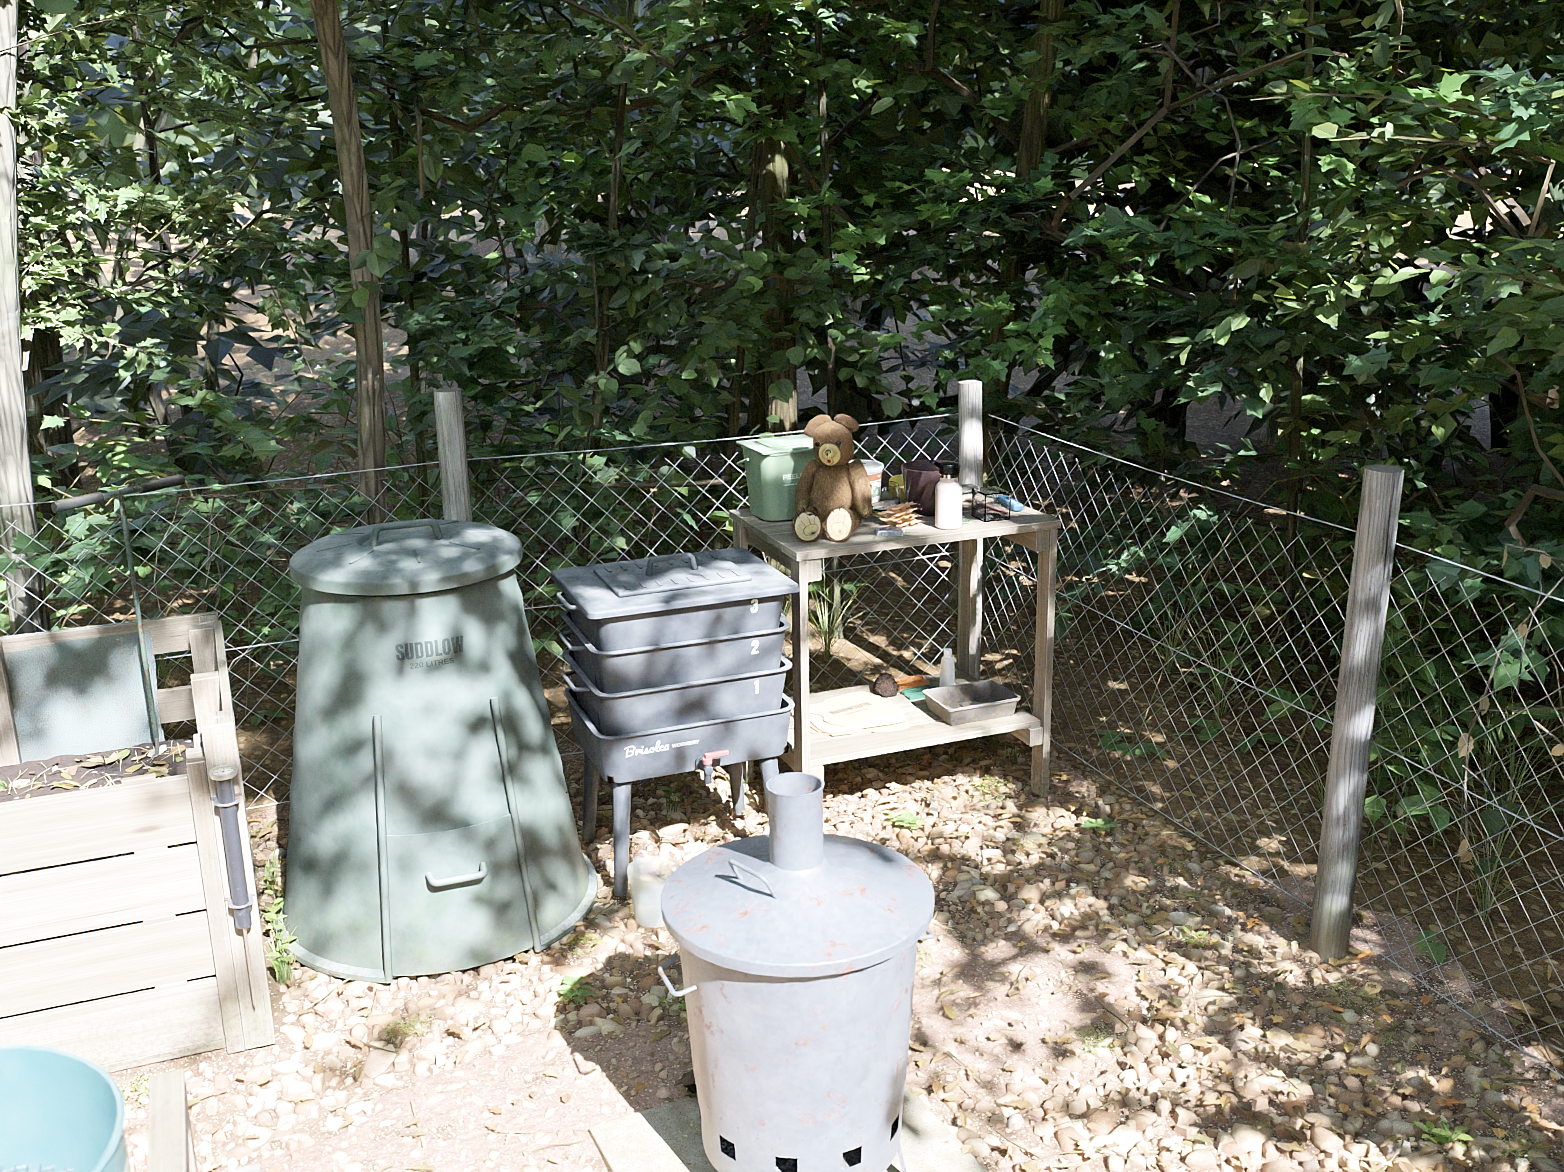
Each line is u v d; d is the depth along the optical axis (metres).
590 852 3.940
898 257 5.297
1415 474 4.127
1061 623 4.640
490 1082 2.968
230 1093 2.978
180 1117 1.742
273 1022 3.194
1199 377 4.009
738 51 4.684
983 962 3.354
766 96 5.042
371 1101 2.925
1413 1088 2.866
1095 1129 2.769
